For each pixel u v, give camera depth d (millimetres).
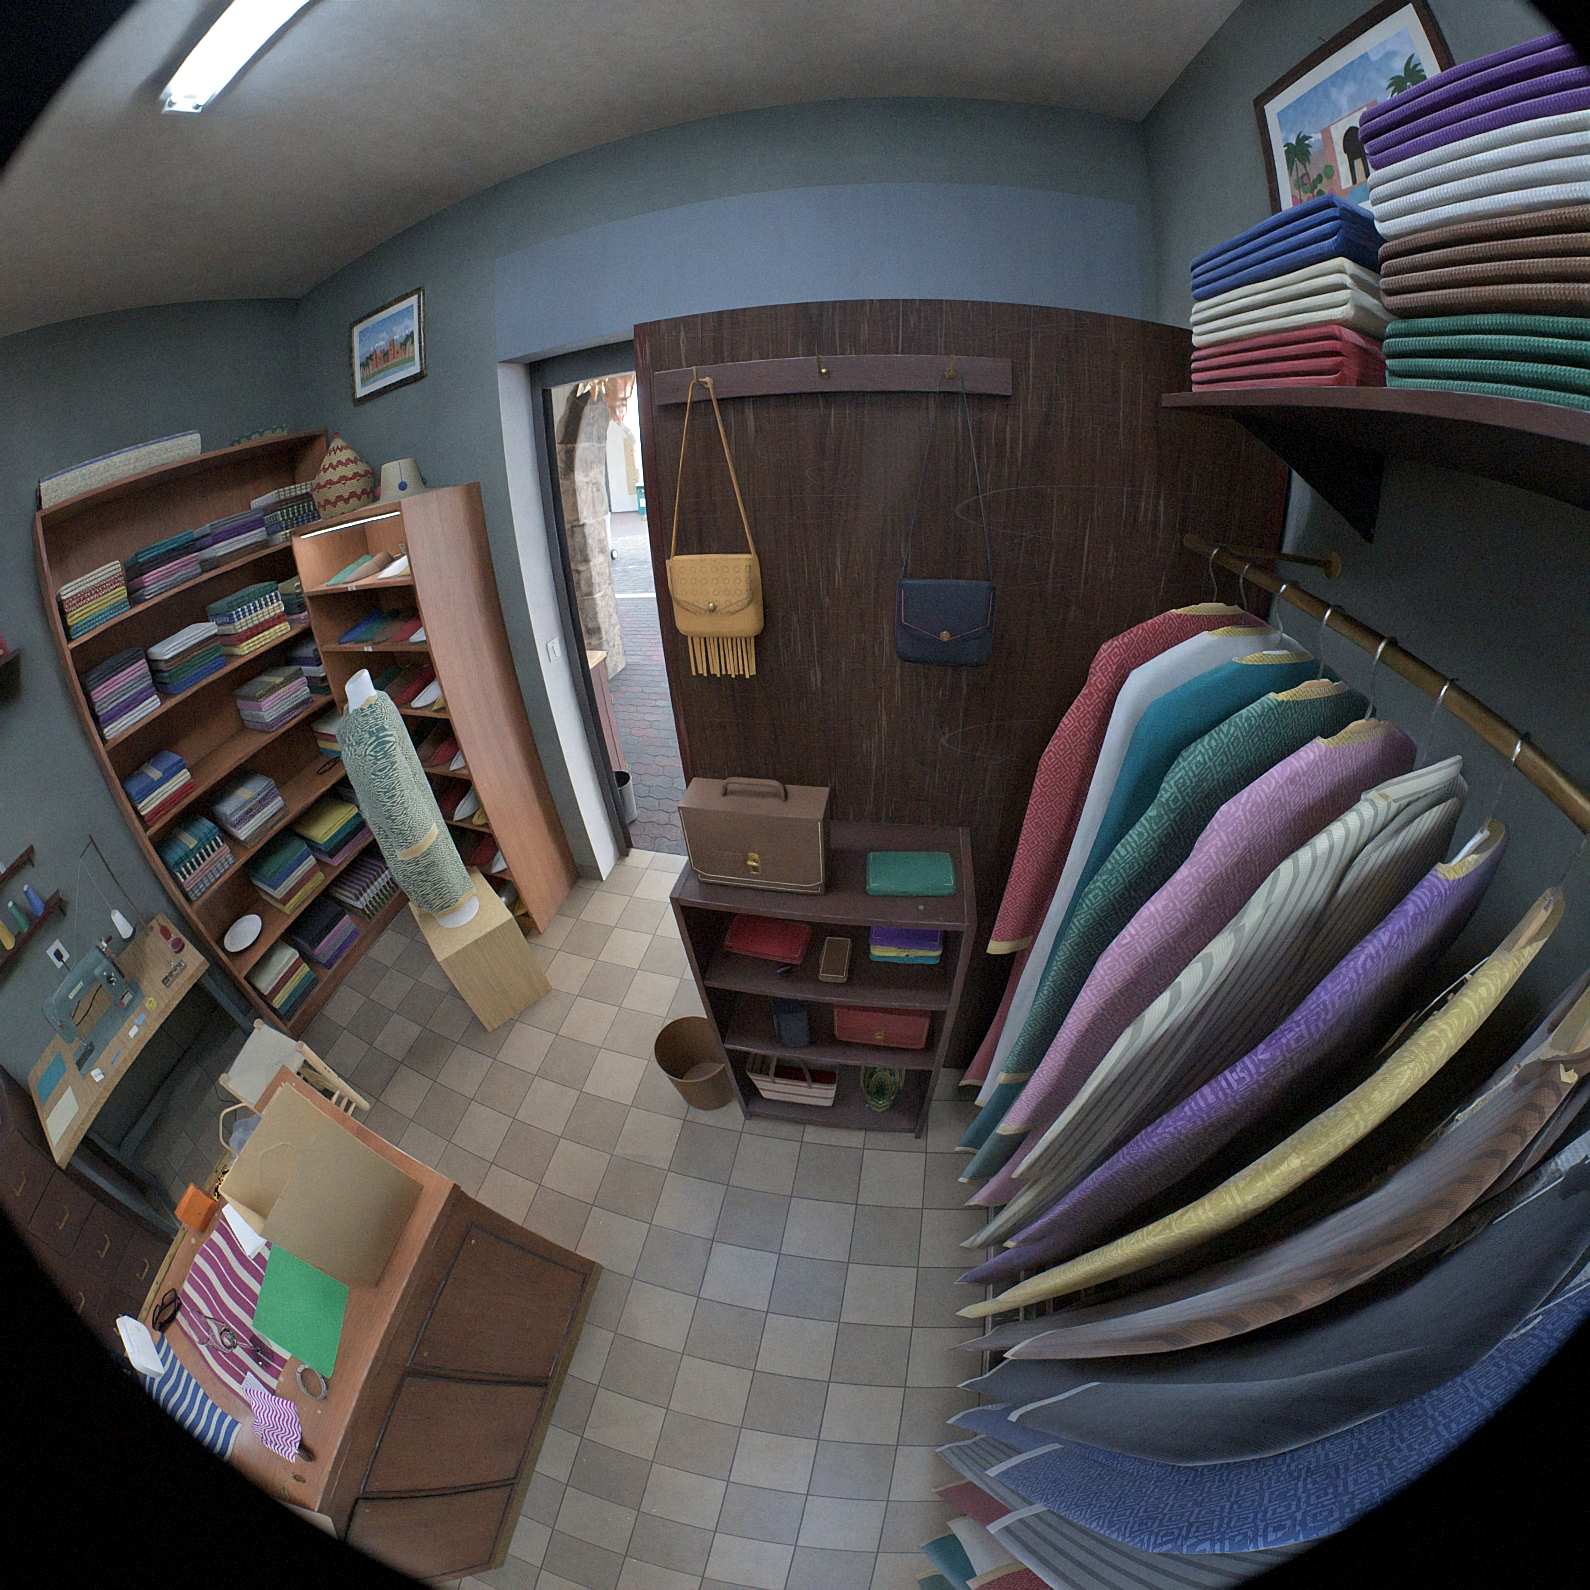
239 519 1275
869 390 824
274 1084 622
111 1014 525
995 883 1249
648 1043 1759
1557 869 218
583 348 1618
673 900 1013
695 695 1132
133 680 868
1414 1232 68
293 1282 256
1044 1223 396
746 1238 1121
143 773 954
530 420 1789
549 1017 1810
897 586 979
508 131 920
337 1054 1398
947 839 1149
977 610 901
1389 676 556
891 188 1187
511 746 2052
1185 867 396
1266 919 309
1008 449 848
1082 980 574
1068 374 776
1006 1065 676
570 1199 1161
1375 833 289
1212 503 821
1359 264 259
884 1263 1047
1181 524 849
